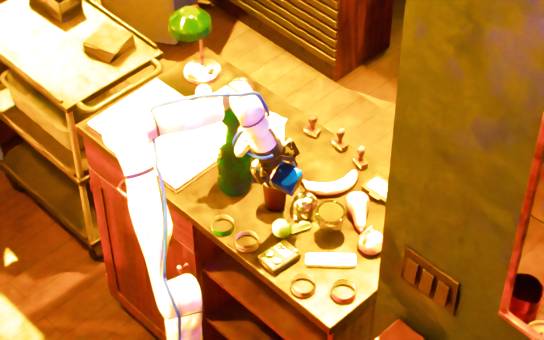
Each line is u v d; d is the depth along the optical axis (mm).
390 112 4826
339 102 4875
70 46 3823
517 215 2198
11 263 4225
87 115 4071
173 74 3586
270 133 2800
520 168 2121
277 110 3458
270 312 3216
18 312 4057
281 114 3444
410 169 2385
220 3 5345
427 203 2402
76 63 3757
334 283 2940
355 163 3284
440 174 2316
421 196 2405
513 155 2117
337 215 3024
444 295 2505
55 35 3868
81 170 3818
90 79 3696
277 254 3003
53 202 4218
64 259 4238
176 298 2660
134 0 5026
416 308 2649
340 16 4724
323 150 3328
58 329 4000
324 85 4958
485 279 2384
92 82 3685
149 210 2605
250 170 2897
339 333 2950
